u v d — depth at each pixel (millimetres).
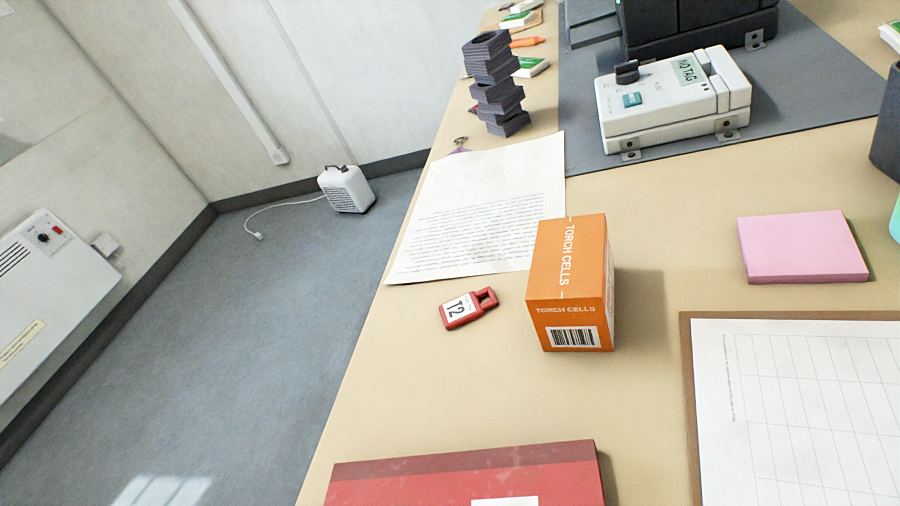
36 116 2055
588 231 396
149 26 2132
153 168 2544
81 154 2208
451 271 531
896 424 275
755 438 296
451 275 524
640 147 570
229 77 2198
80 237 2070
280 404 1506
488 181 648
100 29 2186
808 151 473
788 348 330
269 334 1805
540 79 847
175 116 2457
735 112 521
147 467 1508
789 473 276
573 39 756
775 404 306
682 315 381
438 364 438
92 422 1791
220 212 2900
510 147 697
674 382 345
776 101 547
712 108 522
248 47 2118
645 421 332
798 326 339
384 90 2147
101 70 2341
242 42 2107
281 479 1291
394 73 2082
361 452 397
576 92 750
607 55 814
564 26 1005
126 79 2351
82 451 1684
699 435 308
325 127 2341
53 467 1675
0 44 1969
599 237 386
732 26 652
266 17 2009
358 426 418
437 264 550
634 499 298
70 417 1867
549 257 390
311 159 2495
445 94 2108
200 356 1860
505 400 385
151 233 2480
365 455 393
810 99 528
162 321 2176
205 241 2684
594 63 808
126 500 1435
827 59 573
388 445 392
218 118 2417
